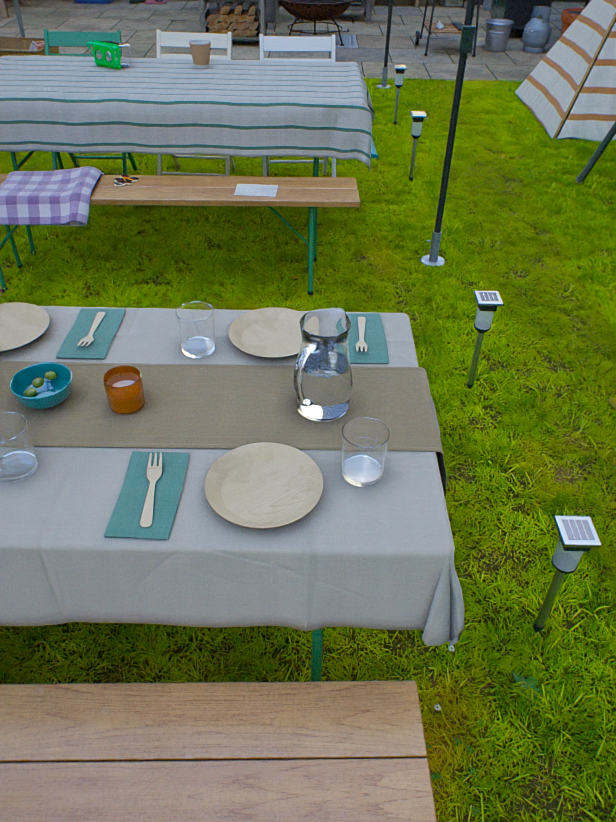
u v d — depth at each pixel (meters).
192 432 1.277
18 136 3.008
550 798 1.510
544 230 3.753
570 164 4.476
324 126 2.981
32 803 1.061
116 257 3.406
